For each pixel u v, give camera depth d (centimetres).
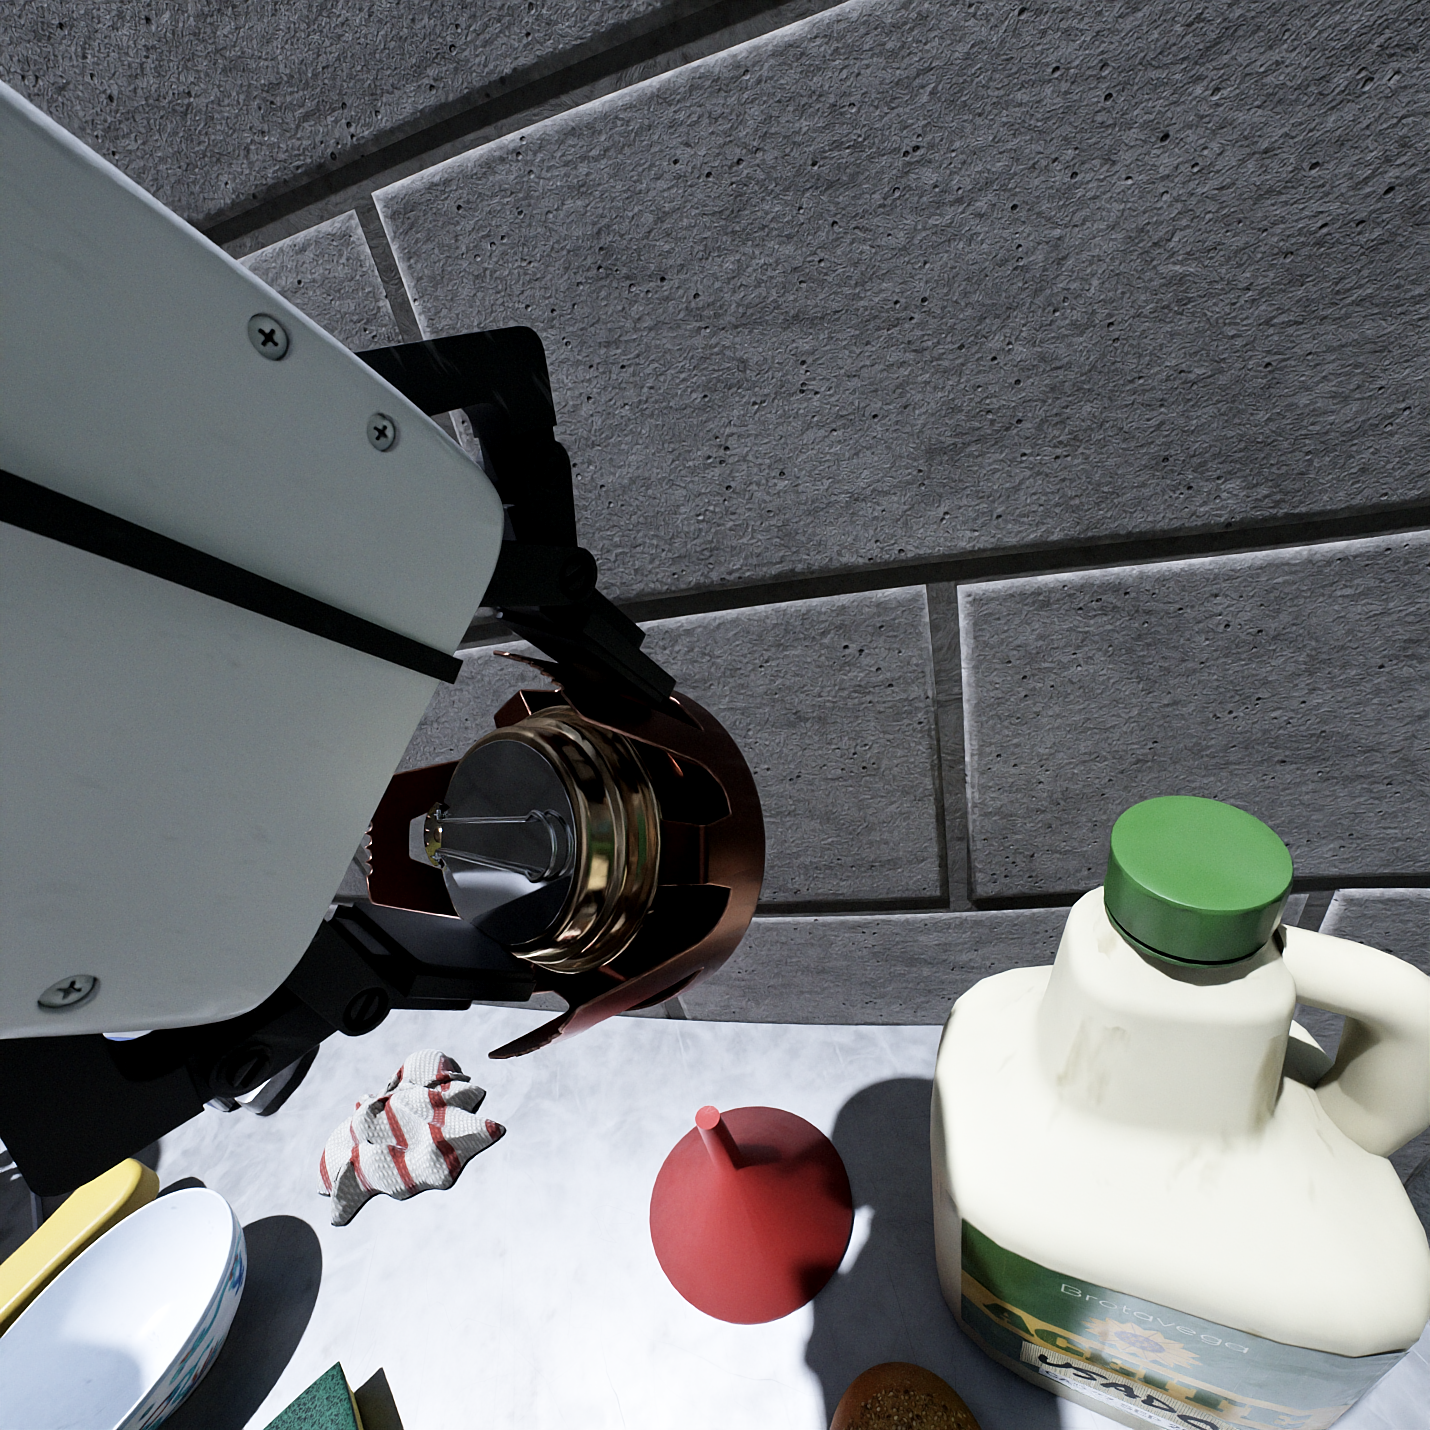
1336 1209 17.3
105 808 6.9
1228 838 16.1
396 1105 41.3
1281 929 16.8
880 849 36.1
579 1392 30.2
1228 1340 18.3
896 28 18.3
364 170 23.2
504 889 16.7
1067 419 23.2
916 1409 25.1
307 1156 44.2
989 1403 26.9
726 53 19.4
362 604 9.1
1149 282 20.4
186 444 6.7
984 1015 25.3
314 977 10.8
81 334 5.8
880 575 28.2
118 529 6.0
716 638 31.2
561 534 13.6
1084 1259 18.8
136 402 6.3
